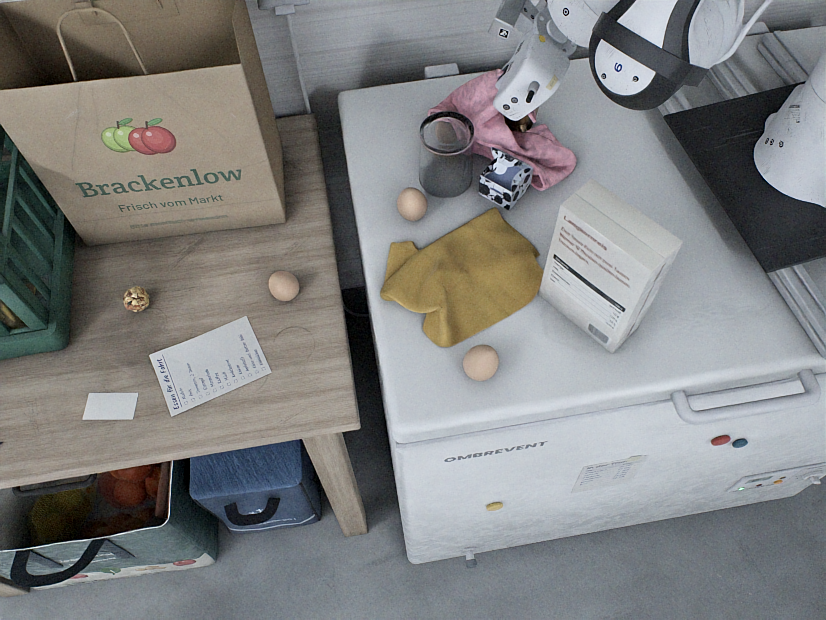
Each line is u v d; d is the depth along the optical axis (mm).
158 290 1096
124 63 1056
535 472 1117
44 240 1139
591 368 901
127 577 1601
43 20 979
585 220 782
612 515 1478
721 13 698
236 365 1026
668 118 1065
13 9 959
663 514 1557
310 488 1522
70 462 960
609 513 1457
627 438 1047
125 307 1082
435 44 1235
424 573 1604
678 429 1051
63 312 1043
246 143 992
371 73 1265
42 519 1541
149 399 1004
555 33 846
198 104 922
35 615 1577
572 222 797
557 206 1032
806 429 1167
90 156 975
